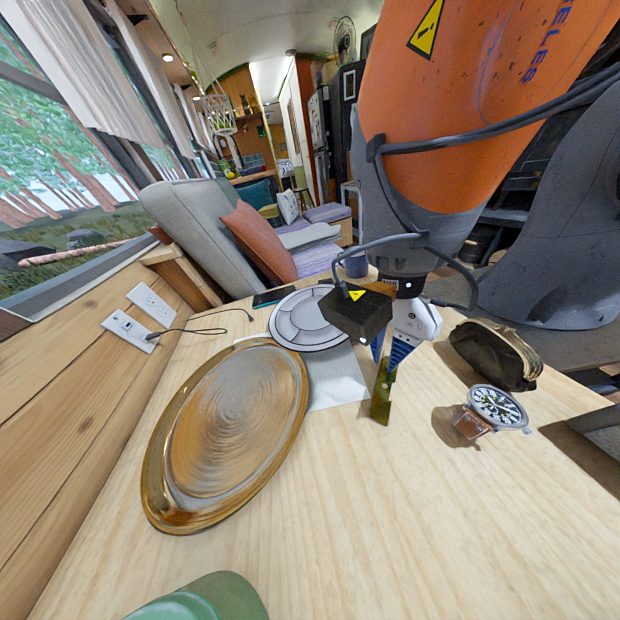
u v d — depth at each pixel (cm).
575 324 42.1
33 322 26.4
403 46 10.6
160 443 29.0
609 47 13.0
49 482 23.8
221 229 56.9
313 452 24.4
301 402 28.9
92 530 24.3
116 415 31.1
